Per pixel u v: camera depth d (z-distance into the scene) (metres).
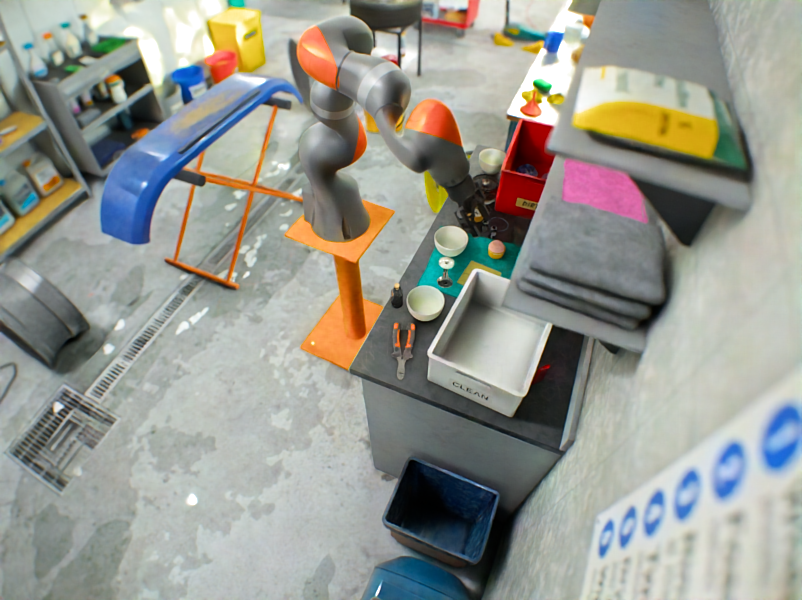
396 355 1.367
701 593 0.368
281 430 2.143
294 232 1.816
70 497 1.881
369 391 1.421
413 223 3.080
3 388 2.196
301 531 1.863
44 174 2.940
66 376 2.267
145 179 2.007
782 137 0.512
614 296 0.816
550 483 1.271
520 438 1.253
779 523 0.305
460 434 1.391
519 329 1.455
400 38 3.724
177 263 2.759
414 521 1.900
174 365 2.342
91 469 1.971
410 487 1.804
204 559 1.769
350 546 1.834
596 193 1.053
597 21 0.940
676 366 0.651
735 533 0.357
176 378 2.294
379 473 2.031
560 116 0.669
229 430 2.132
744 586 0.314
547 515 1.155
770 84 0.585
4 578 1.610
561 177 1.162
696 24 0.983
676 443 0.559
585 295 0.832
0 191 2.718
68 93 2.648
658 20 0.976
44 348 2.061
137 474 1.974
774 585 0.280
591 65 0.790
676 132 0.577
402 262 2.850
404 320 1.473
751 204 0.557
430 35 5.104
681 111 0.591
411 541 1.640
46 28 2.743
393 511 1.627
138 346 2.406
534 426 1.256
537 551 1.108
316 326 2.511
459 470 1.632
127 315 2.533
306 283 2.720
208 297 2.633
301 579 1.745
